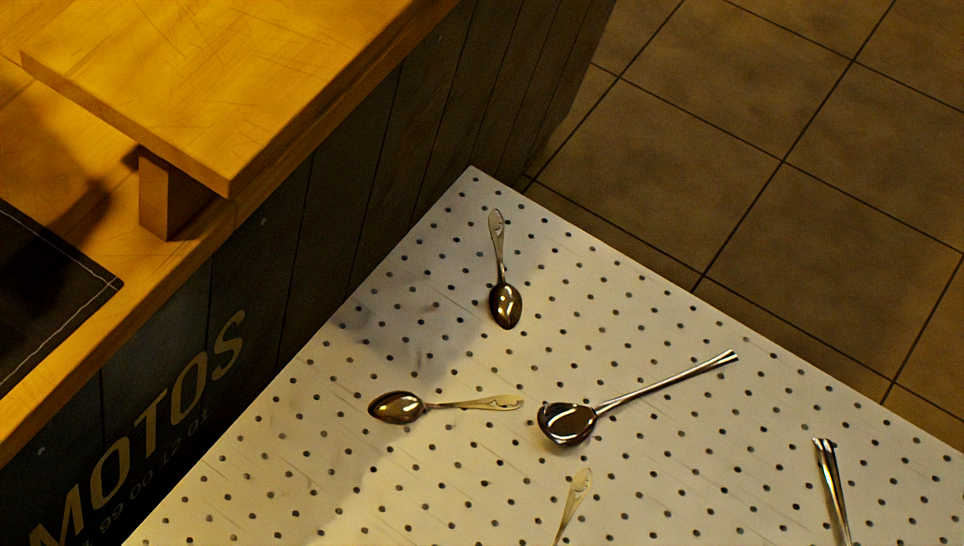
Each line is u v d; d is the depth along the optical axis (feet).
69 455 3.563
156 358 3.705
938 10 8.019
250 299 4.143
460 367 3.579
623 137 7.424
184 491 3.364
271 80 2.894
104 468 3.892
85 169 3.404
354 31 2.984
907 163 7.297
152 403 3.908
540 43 5.535
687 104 7.571
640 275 3.759
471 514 3.321
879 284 6.812
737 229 7.030
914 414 6.355
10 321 3.121
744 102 7.577
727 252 6.940
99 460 3.805
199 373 4.136
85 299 3.157
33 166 3.411
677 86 7.655
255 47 2.956
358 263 5.078
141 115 2.835
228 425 4.836
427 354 3.613
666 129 7.457
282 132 2.821
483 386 3.543
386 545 3.273
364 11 3.022
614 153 7.354
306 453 3.445
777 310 6.719
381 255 5.330
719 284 6.818
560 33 5.758
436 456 3.419
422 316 3.679
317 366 3.584
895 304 6.737
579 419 3.471
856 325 6.662
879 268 6.872
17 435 2.991
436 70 4.419
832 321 6.677
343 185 4.280
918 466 3.393
